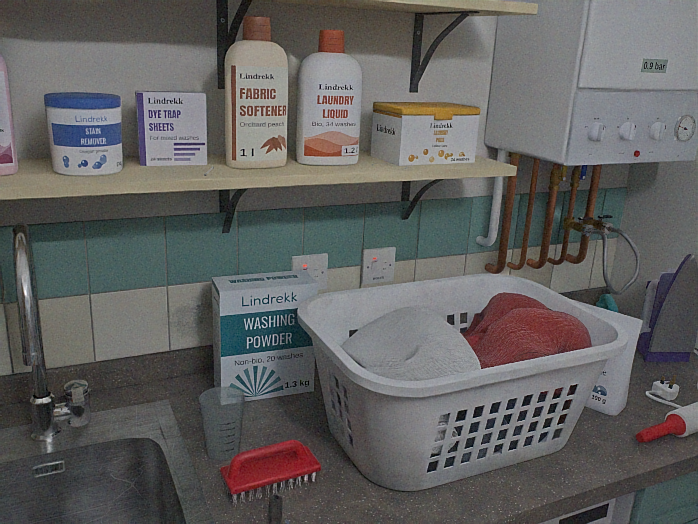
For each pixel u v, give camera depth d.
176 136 1.174
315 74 1.197
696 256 1.690
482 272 1.729
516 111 1.483
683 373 1.566
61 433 1.204
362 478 1.126
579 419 1.344
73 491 1.185
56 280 1.267
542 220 1.764
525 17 1.428
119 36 1.191
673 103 1.437
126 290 1.336
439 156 1.337
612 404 1.357
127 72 1.216
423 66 1.435
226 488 1.083
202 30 1.250
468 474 1.136
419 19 1.432
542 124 1.411
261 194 1.403
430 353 1.043
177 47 1.240
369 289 1.331
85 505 1.203
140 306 1.356
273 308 1.305
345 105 1.231
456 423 1.055
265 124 1.172
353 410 1.086
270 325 1.314
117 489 1.221
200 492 1.066
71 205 1.245
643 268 1.845
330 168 1.235
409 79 1.471
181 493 1.062
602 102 1.348
